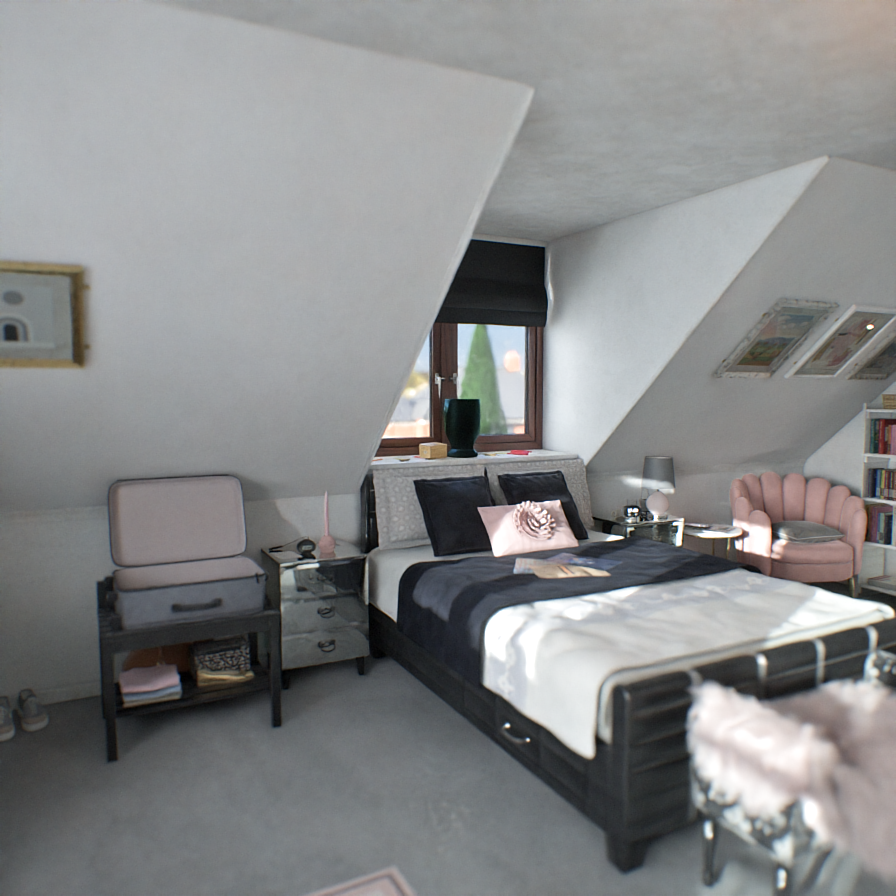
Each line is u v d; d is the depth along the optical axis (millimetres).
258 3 1828
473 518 3770
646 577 3205
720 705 2011
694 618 2714
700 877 2133
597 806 2224
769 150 2961
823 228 3402
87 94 1942
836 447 5413
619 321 4208
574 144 2894
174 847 2279
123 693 2927
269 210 2403
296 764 2794
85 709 3273
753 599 2930
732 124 2671
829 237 3472
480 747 2927
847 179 3178
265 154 2241
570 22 1928
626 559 3543
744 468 5343
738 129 2722
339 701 3364
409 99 2245
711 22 1926
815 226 3371
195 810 2483
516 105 2379
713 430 4726
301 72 2076
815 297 3850
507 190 3563
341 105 2192
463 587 3030
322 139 2261
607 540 4121
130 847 2278
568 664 2304
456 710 3039
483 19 1913
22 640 3280
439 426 4583
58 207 2166
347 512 3957
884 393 5074
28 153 2015
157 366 2792
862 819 1860
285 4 1834
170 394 2933
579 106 2505
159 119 2055
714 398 4387
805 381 4584
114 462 3153
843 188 3218
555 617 2693
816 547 4615
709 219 3592
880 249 3685
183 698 3002
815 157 3047
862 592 5000
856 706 2242
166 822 2412
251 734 3039
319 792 2597
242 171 2262
